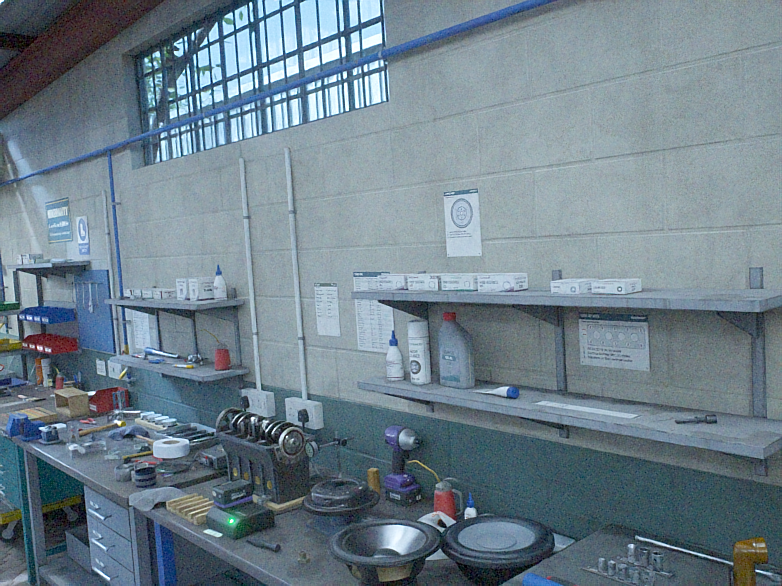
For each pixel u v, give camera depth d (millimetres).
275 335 3253
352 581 2024
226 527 2384
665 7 1808
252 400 3363
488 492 2398
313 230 2970
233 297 3467
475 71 2270
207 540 2375
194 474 3074
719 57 1726
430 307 2516
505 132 2208
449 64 2346
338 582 2023
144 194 4110
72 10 4362
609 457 2047
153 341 4206
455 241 2394
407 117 2510
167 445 3324
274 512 2581
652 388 1933
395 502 2605
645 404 1909
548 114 2089
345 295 2856
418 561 1867
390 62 2546
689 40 1772
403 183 2556
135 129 4220
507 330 2274
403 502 2566
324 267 2938
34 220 5587
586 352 2065
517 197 2198
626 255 1950
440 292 2170
